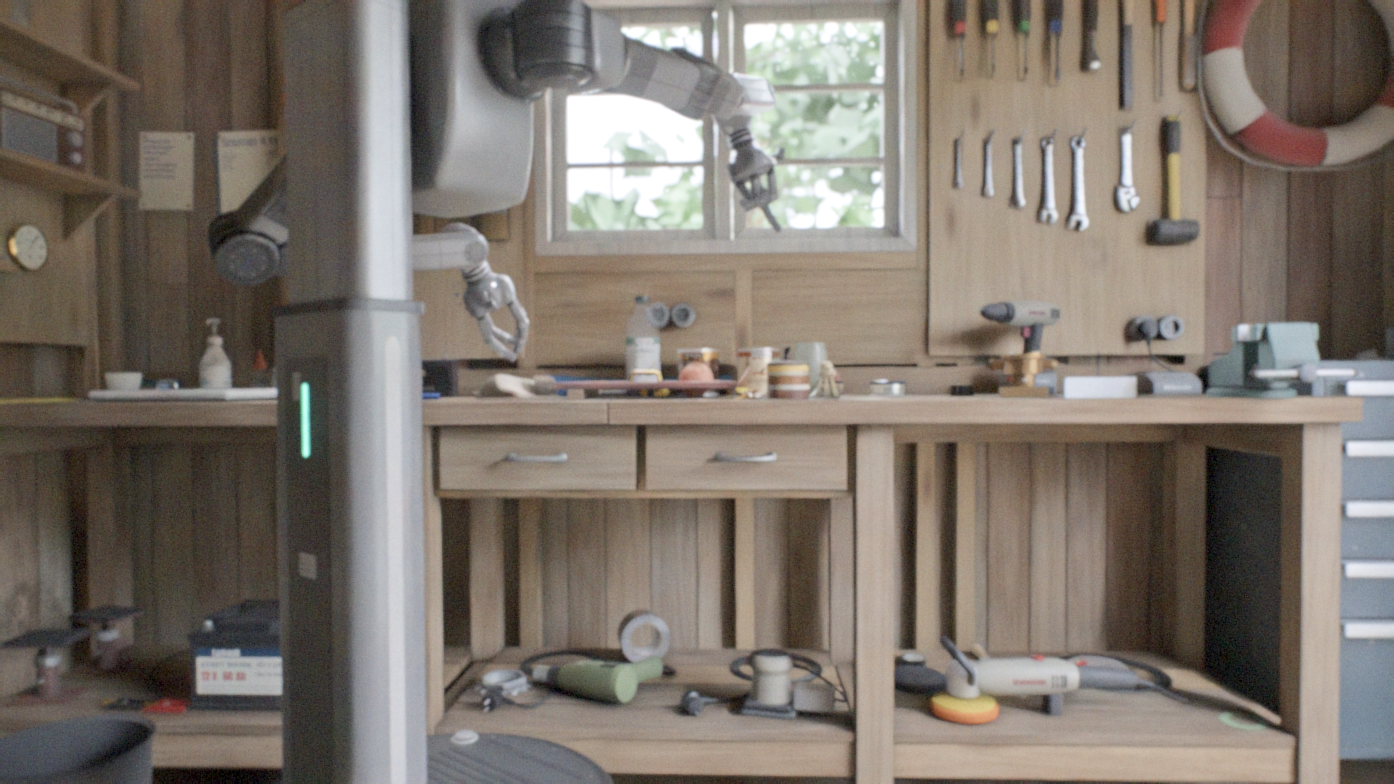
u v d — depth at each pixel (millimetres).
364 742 1178
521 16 1222
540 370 2325
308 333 1220
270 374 2358
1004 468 2345
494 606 2271
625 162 2385
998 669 1818
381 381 1183
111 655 2158
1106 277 2263
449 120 1238
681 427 1753
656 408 1714
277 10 2343
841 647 2234
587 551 2401
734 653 2261
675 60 1435
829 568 2257
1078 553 2344
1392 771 2065
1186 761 1734
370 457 1174
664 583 2393
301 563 1241
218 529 2444
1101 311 2266
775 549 2380
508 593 2415
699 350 2162
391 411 1195
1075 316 2269
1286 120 2295
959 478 2305
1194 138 2246
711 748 1775
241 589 2445
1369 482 1829
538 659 2216
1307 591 1702
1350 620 1836
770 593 2383
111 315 2396
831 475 1742
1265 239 2304
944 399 1704
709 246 2321
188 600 2455
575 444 1763
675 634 2395
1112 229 2260
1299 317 2304
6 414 1772
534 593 2362
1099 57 2220
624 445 1759
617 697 1874
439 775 1480
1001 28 2260
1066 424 2209
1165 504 2246
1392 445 1792
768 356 2140
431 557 1787
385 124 1201
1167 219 2211
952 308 2282
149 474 2450
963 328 2282
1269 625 1984
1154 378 2089
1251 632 2053
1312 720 1707
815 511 2373
